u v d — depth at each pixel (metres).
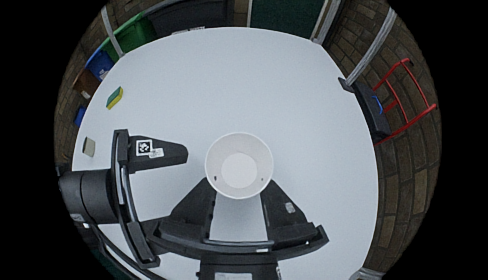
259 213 0.167
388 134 0.355
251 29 0.437
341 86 0.314
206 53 0.319
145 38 0.451
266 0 0.698
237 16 0.910
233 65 0.294
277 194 0.116
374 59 0.484
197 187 0.115
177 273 0.094
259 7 0.799
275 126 0.228
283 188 0.185
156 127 0.210
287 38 0.422
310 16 0.788
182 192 0.170
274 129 0.226
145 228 0.054
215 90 0.254
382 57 0.377
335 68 0.363
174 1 0.267
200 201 0.098
